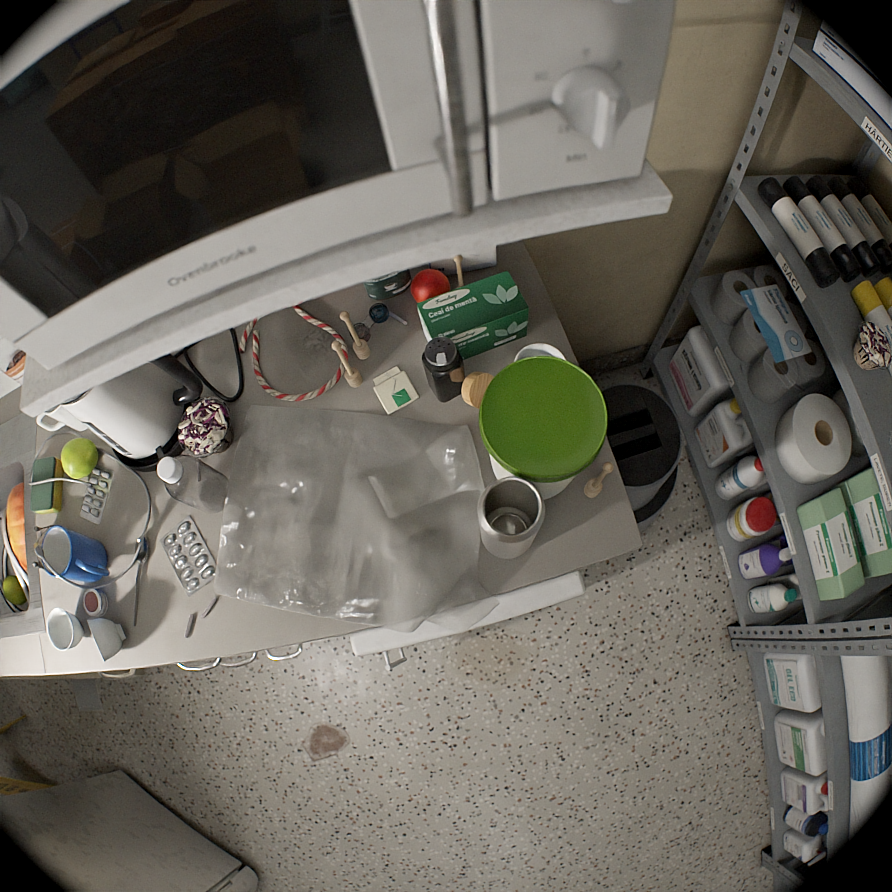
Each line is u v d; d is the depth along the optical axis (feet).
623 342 4.943
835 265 2.202
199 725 4.746
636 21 0.610
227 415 2.287
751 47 1.718
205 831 4.304
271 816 4.352
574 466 1.676
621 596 4.748
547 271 3.539
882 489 2.027
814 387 3.416
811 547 2.985
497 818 4.167
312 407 2.442
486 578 2.116
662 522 4.915
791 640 3.244
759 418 3.408
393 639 3.273
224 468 2.401
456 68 0.559
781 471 3.263
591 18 0.607
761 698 3.817
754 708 4.141
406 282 2.488
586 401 1.739
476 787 4.308
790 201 2.350
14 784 3.853
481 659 4.727
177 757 4.631
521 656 4.692
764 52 1.736
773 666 3.704
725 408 4.075
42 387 1.104
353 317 2.570
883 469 2.000
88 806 3.380
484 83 0.748
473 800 4.263
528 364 1.803
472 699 4.611
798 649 3.109
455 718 4.568
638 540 2.085
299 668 4.872
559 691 4.536
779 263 2.518
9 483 2.801
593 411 1.725
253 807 4.397
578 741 4.345
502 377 1.799
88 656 2.170
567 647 4.664
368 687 4.750
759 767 3.891
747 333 3.302
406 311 2.545
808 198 2.359
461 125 0.659
